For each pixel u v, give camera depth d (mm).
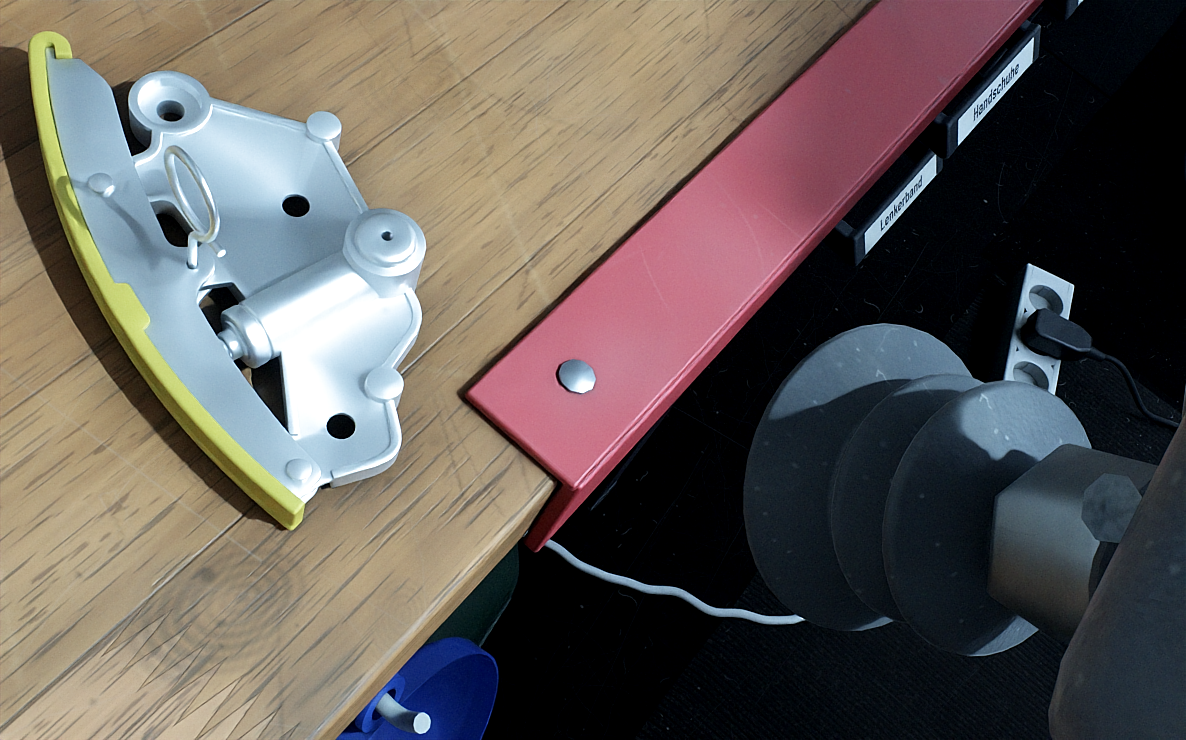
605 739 1145
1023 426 99
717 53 354
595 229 314
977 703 1263
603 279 304
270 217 281
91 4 303
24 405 254
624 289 305
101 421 257
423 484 270
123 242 267
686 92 344
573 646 1176
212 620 245
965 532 97
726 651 1212
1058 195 1630
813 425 106
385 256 270
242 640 245
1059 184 1640
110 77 295
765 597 1250
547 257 306
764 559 108
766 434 106
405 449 273
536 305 299
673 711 1170
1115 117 1728
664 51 349
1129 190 1670
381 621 254
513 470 278
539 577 1197
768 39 363
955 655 1281
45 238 272
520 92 328
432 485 271
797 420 106
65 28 298
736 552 1269
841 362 108
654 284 308
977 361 1466
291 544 256
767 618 1231
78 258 270
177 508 253
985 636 101
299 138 291
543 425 281
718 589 1244
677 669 1194
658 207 323
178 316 262
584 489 284
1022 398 100
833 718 1212
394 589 258
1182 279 1620
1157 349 1553
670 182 328
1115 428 1477
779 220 329
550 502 288
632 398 291
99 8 303
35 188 277
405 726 585
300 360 268
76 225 264
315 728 241
